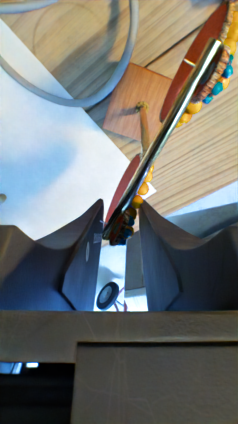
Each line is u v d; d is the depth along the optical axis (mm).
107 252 1519
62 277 60
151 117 206
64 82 216
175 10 184
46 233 317
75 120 234
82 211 294
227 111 224
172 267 65
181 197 278
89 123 235
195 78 86
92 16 189
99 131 239
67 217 300
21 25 194
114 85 189
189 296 54
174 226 95
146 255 118
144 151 112
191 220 1353
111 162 257
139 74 188
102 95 195
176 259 64
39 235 319
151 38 195
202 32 120
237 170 256
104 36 196
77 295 78
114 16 188
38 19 191
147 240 112
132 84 192
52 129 240
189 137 239
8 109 231
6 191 283
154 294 98
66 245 69
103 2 183
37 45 201
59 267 59
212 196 894
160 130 98
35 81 216
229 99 218
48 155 255
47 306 51
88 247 93
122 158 254
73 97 223
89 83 216
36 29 195
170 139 241
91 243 102
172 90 134
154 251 93
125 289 402
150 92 195
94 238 108
